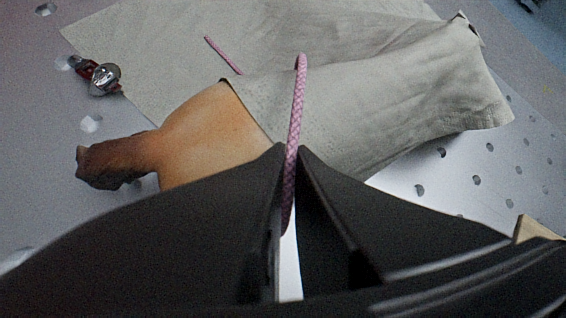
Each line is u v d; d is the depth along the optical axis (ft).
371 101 0.369
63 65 0.196
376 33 0.606
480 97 0.573
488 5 8.684
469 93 0.560
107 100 0.235
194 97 0.213
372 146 0.391
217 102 0.219
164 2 0.433
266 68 0.554
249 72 0.528
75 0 0.241
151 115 0.294
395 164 0.695
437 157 0.811
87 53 0.232
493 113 0.586
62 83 0.177
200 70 0.436
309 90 0.310
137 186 0.221
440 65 0.478
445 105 0.537
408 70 0.427
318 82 0.327
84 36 0.237
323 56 0.578
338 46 0.593
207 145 0.183
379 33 0.604
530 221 0.800
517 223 0.787
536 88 7.192
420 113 0.486
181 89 0.377
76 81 0.199
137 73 0.308
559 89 8.042
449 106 0.546
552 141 1.286
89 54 0.235
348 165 0.355
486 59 6.566
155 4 0.409
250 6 0.657
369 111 0.365
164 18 0.417
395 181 0.655
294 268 0.328
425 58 0.452
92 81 0.209
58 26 0.199
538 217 0.871
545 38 10.068
